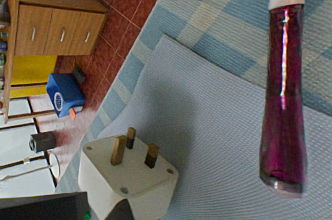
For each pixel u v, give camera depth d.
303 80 0.087
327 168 0.082
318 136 0.084
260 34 0.098
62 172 2.601
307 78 0.086
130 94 0.181
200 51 0.123
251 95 0.102
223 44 0.112
